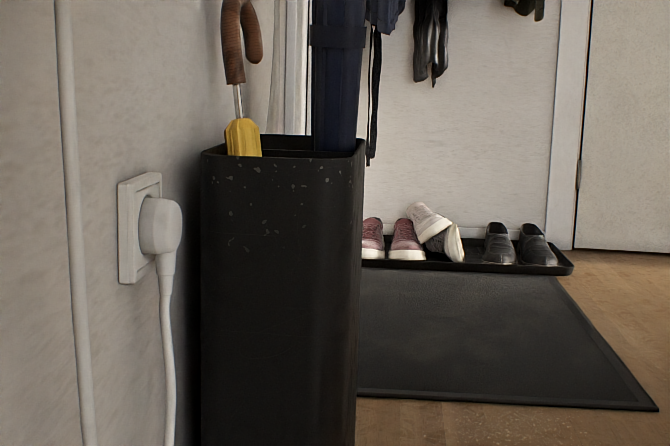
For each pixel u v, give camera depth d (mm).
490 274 2221
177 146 639
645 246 2568
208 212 619
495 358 1553
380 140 2592
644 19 2455
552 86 2522
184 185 665
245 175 604
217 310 627
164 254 534
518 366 1513
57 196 417
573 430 1254
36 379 401
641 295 2069
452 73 2539
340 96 703
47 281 409
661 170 2522
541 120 2542
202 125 717
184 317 684
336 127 708
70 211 359
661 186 2530
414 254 2296
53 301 417
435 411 1313
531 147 2559
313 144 728
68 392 442
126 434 543
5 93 356
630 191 2547
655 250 2565
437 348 1601
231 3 698
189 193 682
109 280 499
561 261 2390
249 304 621
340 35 686
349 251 629
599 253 2564
